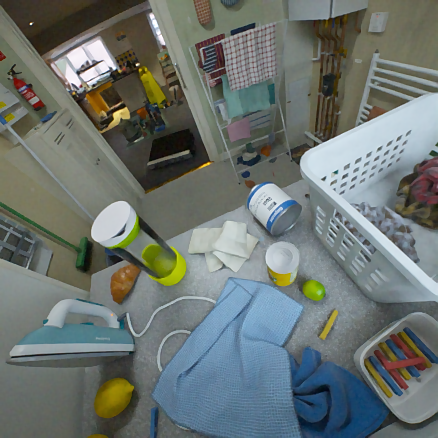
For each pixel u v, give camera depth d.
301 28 1.235
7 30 0.914
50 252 1.063
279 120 1.970
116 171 1.854
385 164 0.495
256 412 0.307
